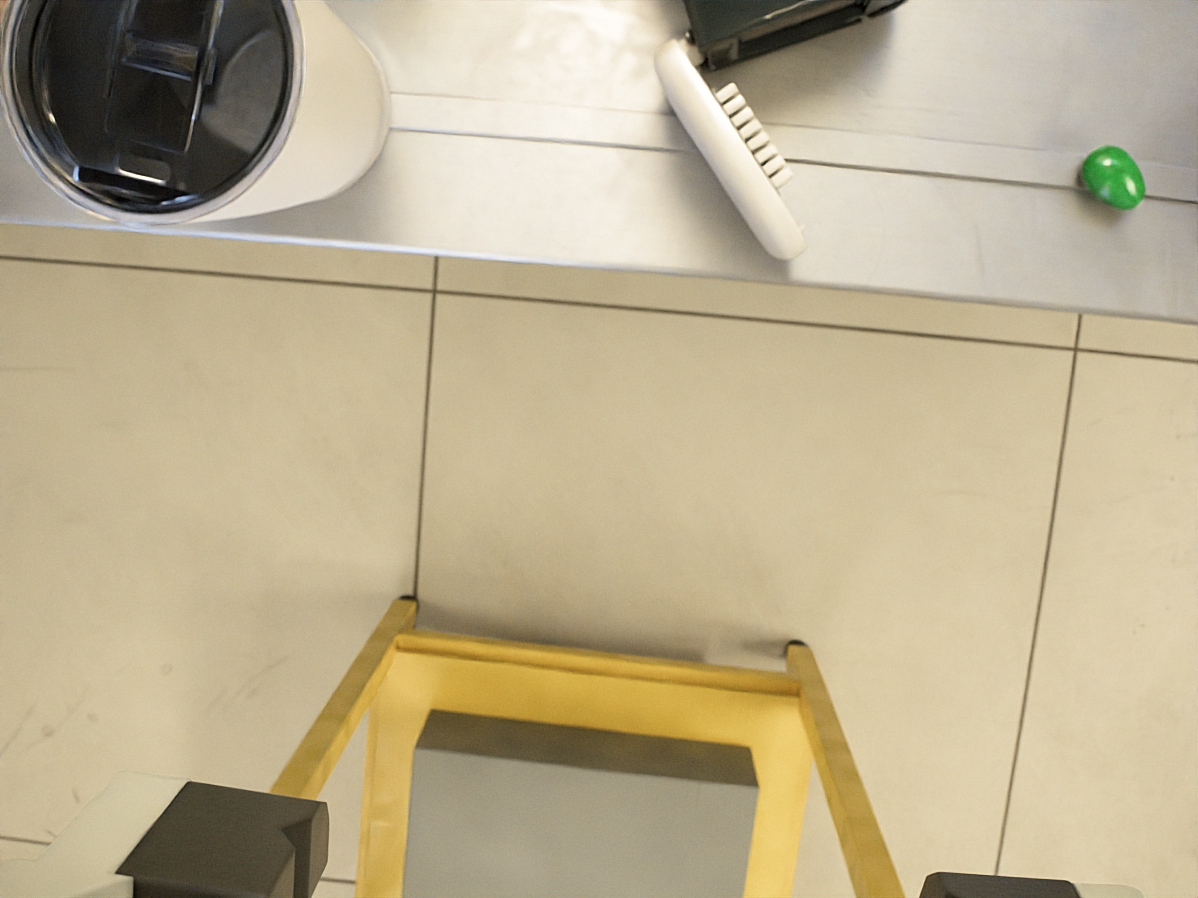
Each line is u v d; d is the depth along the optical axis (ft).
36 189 1.802
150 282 4.610
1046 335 4.519
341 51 1.382
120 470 4.724
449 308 4.586
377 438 4.668
